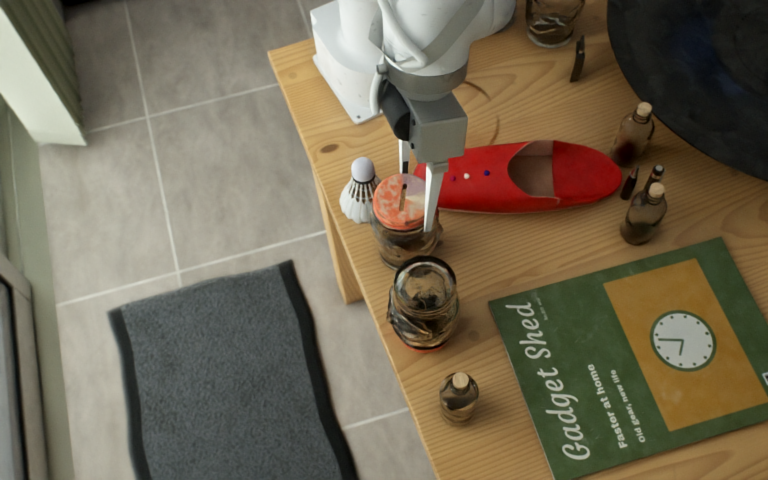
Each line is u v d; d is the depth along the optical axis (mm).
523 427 859
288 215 1843
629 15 1040
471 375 888
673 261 941
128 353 1689
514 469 839
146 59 2072
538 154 1016
